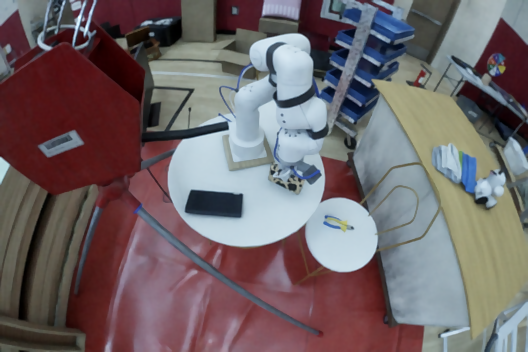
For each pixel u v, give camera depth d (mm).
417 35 3277
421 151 865
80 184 393
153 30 2507
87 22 230
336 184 1676
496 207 730
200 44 2837
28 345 327
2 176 482
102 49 288
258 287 1215
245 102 628
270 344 1019
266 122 966
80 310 904
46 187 342
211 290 1174
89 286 1023
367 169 1412
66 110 249
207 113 1988
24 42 2534
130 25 2853
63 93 224
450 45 2998
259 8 2618
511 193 1857
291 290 1220
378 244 1259
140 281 1131
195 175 785
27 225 665
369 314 1139
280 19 2501
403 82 2825
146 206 1423
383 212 1219
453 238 632
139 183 1517
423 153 860
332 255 917
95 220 567
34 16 2351
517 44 1542
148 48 2374
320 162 870
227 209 703
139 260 1206
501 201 756
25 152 247
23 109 191
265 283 1233
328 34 2804
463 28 2475
